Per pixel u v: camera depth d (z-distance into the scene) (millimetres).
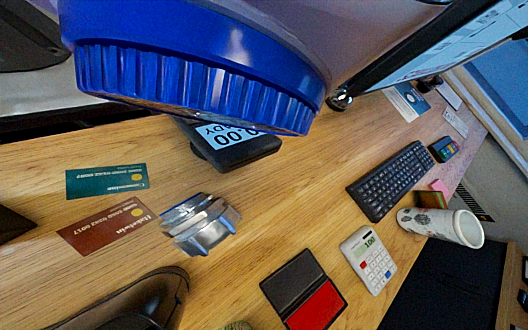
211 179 254
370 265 296
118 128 228
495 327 760
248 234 249
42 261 165
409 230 365
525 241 1123
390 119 531
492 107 921
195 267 211
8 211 164
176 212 166
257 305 224
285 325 217
